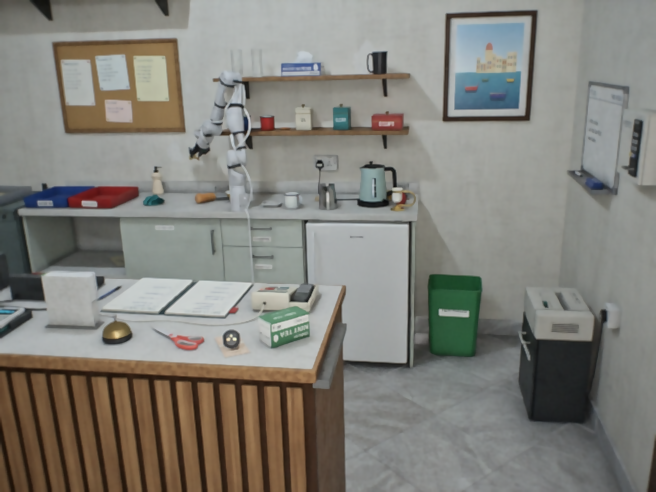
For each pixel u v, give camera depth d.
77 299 1.850
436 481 2.545
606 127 2.769
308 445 1.687
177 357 1.671
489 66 3.411
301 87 3.608
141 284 2.198
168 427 1.726
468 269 3.777
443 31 3.402
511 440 2.802
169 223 3.445
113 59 3.712
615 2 2.714
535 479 2.541
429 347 3.717
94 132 3.861
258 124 3.710
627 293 2.477
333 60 3.536
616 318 2.553
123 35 3.676
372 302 3.364
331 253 3.316
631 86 2.481
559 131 3.463
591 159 3.006
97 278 2.205
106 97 3.790
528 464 2.635
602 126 2.831
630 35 2.505
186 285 2.177
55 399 1.757
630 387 2.419
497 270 3.752
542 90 3.414
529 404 2.926
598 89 2.909
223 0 3.530
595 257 2.944
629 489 2.364
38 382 1.748
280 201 3.500
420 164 3.634
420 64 3.471
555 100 3.419
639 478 2.301
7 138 3.986
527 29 3.328
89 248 4.099
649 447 2.208
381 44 3.471
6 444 1.833
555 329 2.785
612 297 2.670
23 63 3.821
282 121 3.683
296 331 1.744
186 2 3.565
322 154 3.705
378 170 3.340
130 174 3.930
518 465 2.630
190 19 3.589
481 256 3.741
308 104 3.630
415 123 3.570
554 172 3.532
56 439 1.802
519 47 3.359
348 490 2.505
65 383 1.736
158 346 1.738
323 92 3.597
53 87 3.837
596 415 2.819
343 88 3.573
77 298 1.849
